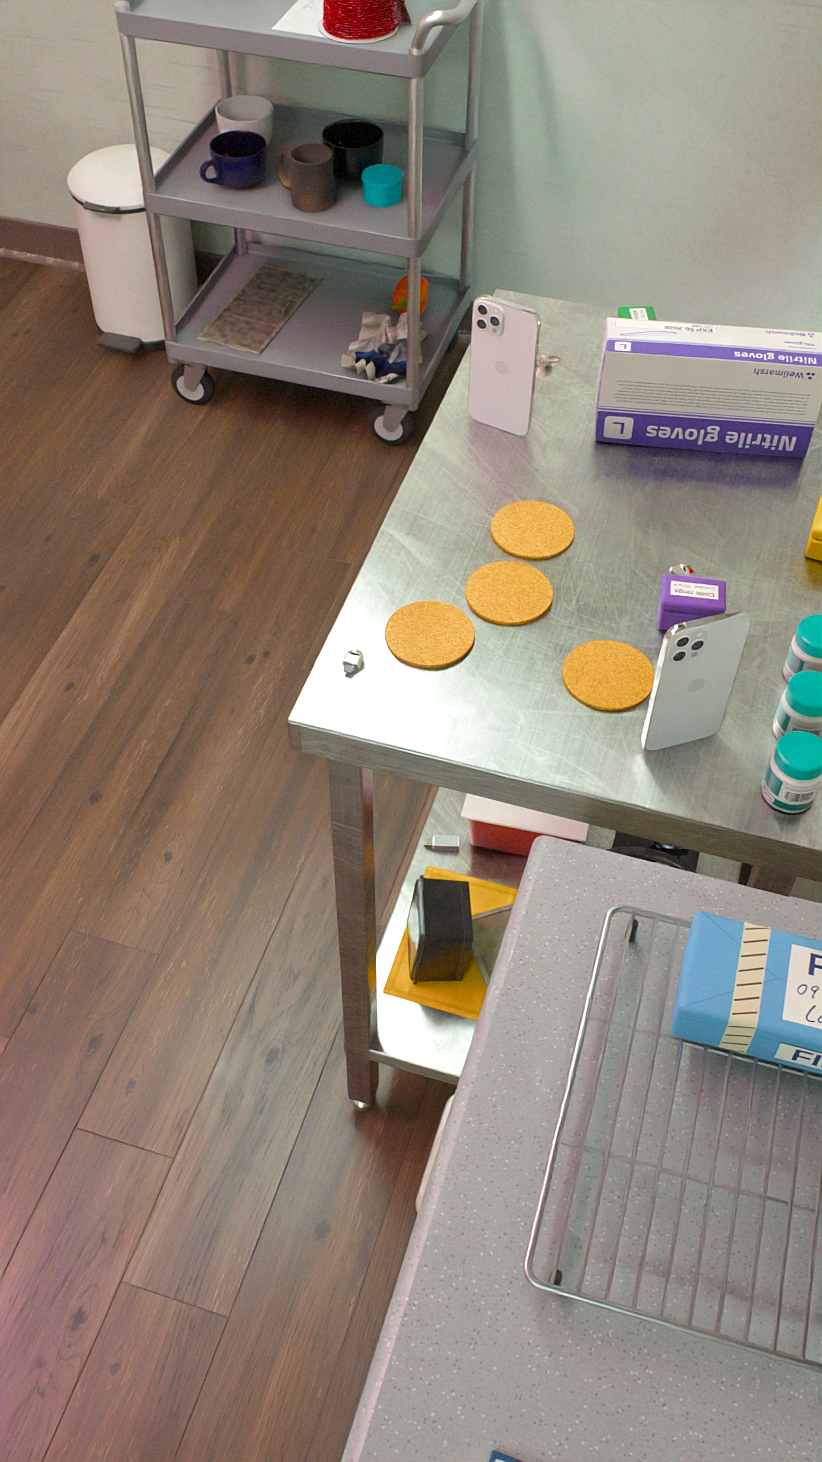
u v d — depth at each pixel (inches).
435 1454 33.04
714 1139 38.23
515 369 58.26
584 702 50.57
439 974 71.55
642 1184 37.38
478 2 98.74
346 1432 65.57
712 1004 37.78
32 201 126.82
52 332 123.60
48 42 114.25
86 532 106.44
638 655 52.04
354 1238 71.54
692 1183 37.41
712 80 100.45
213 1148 74.61
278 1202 72.73
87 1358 67.61
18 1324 68.61
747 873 86.53
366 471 111.48
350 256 120.96
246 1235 71.59
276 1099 76.47
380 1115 75.92
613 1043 40.09
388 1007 71.46
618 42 100.44
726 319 114.52
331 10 89.82
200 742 92.99
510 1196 37.14
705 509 57.72
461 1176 37.48
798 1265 36.01
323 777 91.15
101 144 120.06
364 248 99.07
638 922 42.76
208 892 85.24
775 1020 37.48
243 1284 69.98
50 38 113.92
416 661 51.73
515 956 41.94
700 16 97.40
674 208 108.66
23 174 124.88
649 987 41.29
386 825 88.67
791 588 54.70
